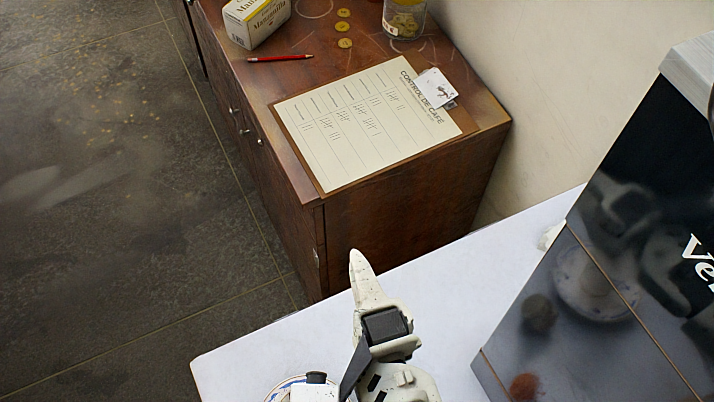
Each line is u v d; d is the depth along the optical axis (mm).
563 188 1018
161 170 1963
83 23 2310
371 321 475
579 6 815
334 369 738
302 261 1440
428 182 1126
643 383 401
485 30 1055
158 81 2162
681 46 273
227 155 1998
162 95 2129
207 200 1906
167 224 1859
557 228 813
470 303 786
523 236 839
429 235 1351
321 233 1095
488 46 1065
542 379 550
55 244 1817
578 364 475
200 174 1957
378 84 1107
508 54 1017
